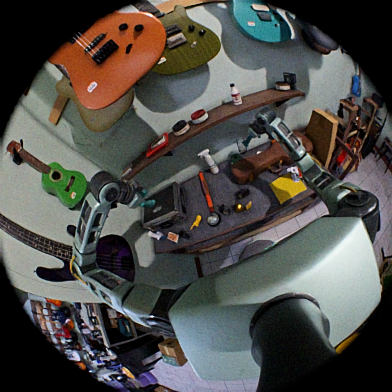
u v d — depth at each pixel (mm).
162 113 533
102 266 374
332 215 114
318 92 388
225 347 66
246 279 114
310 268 75
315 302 53
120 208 761
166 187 912
